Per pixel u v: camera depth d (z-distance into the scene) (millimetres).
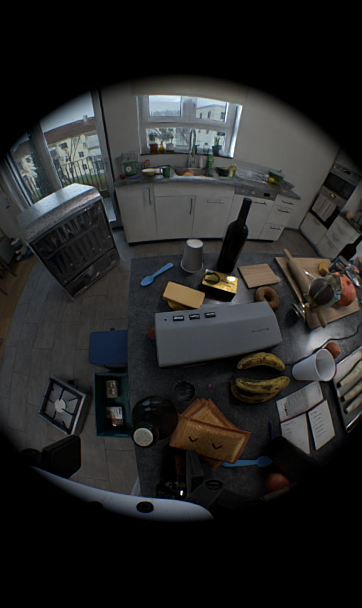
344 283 470
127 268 1809
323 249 2017
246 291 566
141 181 1246
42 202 996
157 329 399
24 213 914
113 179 1636
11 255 1884
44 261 1018
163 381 397
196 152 1477
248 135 1213
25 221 812
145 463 267
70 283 1373
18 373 1042
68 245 1133
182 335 395
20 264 1884
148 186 1329
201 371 415
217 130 1283
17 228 1705
